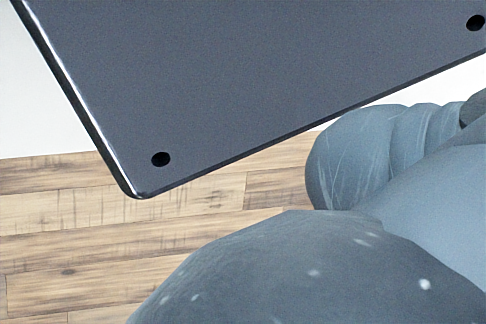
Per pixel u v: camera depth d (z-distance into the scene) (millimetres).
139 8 238
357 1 250
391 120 112
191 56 248
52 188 1541
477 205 53
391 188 58
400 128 110
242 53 251
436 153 60
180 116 258
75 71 243
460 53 267
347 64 261
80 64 243
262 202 1654
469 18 261
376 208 56
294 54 255
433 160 58
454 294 50
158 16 240
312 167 114
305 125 269
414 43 261
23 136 330
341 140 112
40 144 333
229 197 1632
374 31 256
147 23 240
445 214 53
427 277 50
